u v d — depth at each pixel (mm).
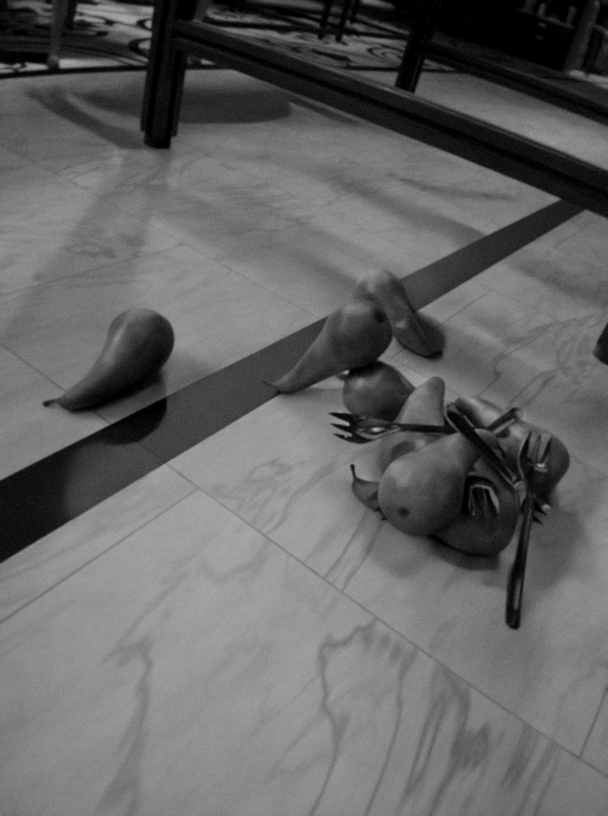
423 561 523
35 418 553
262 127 1481
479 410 642
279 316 792
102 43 1912
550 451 588
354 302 603
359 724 401
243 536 501
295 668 423
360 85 932
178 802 341
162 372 646
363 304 599
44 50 1699
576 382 830
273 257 926
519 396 768
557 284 1099
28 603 415
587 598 531
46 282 733
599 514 623
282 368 701
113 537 473
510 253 1170
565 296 1063
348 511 549
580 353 902
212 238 930
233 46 1019
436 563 524
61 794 328
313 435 620
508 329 910
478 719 421
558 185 838
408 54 1826
